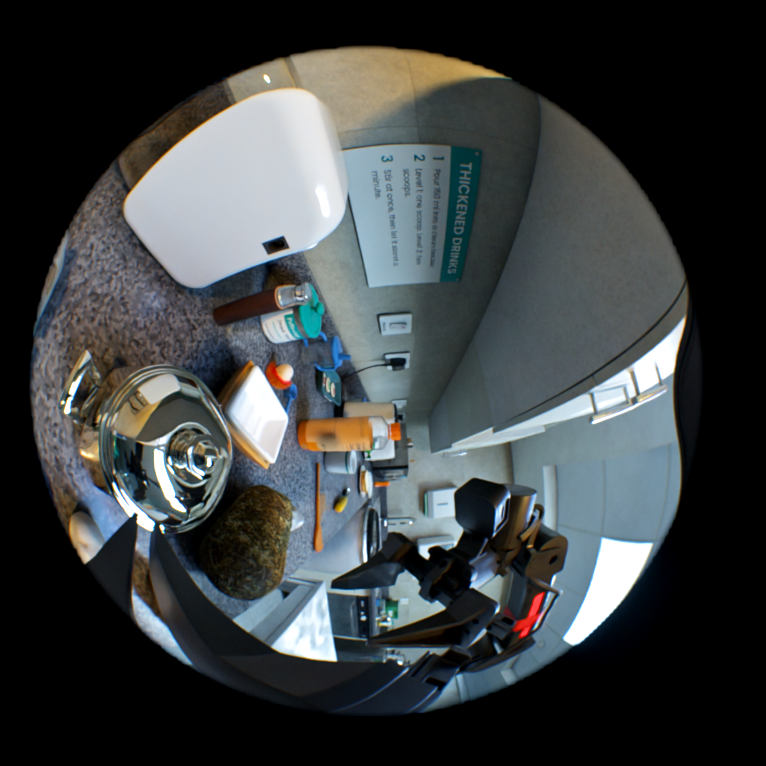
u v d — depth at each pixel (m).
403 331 0.605
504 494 0.133
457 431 0.916
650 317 0.065
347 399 0.984
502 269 0.375
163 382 0.075
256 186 0.087
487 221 0.273
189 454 0.069
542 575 0.117
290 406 0.434
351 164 0.194
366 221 0.293
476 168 0.179
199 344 0.200
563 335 0.231
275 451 0.275
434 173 0.202
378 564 0.141
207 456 0.075
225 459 0.105
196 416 0.088
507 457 1.906
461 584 0.115
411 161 0.187
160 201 0.064
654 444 0.281
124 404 0.053
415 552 0.160
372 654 0.771
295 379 0.470
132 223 0.064
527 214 0.223
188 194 0.072
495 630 0.053
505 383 0.453
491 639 0.116
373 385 1.036
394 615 1.234
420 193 0.239
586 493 0.833
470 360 0.696
